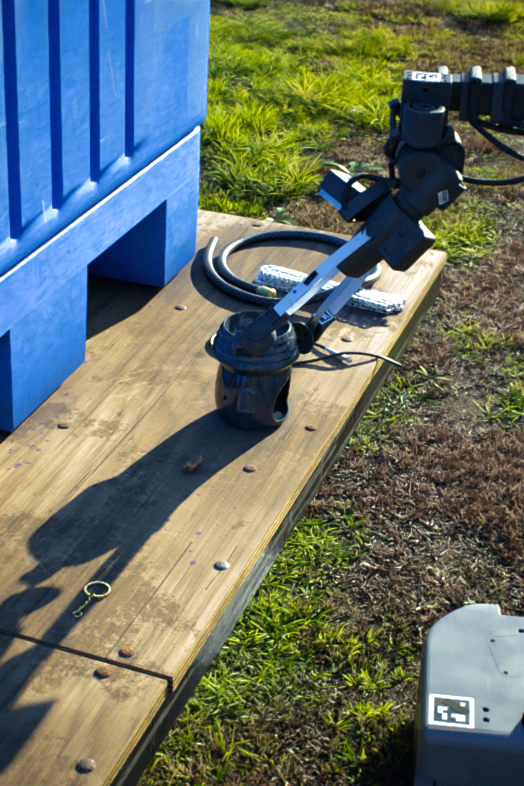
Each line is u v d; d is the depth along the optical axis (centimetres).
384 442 275.8
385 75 497.4
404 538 246.5
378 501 256.4
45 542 143.1
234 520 147.9
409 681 212.5
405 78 148.7
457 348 312.6
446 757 182.0
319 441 162.7
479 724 182.2
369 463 268.1
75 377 174.3
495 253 359.4
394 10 579.0
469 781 183.5
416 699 201.6
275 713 204.7
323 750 199.0
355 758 197.0
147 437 162.2
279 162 396.1
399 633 222.2
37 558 140.7
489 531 249.2
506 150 152.8
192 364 178.4
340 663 216.4
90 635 130.3
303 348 166.6
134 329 186.5
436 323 322.8
